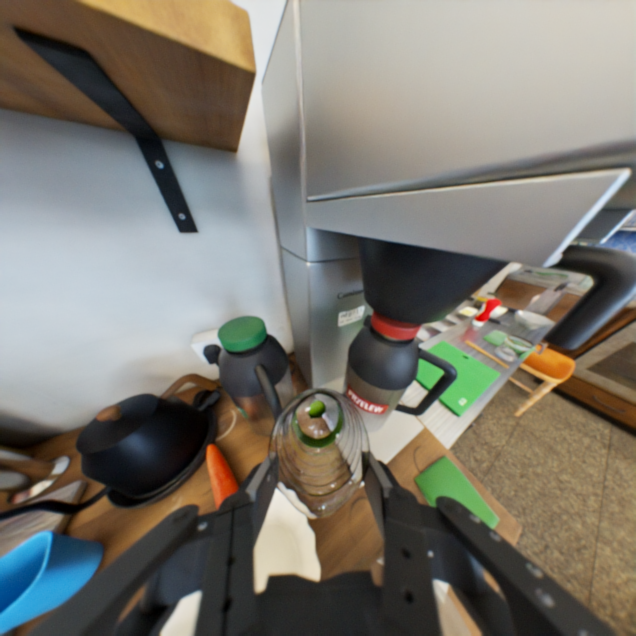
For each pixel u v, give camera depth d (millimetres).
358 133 98
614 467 1027
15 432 324
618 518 848
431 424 442
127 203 243
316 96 121
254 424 332
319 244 218
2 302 235
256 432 368
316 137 134
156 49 99
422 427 371
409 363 225
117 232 253
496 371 594
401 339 219
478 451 1075
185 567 52
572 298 1319
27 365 282
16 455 271
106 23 86
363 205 109
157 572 50
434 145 67
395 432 360
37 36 94
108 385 362
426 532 59
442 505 63
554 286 1378
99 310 290
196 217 289
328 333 337
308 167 157
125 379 373
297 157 171
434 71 61
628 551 762
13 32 93
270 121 207
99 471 227
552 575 703
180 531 53
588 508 874
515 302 1608
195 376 340
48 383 309
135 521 265
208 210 291
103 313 295
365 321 258
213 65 109
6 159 185
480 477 965
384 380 234
